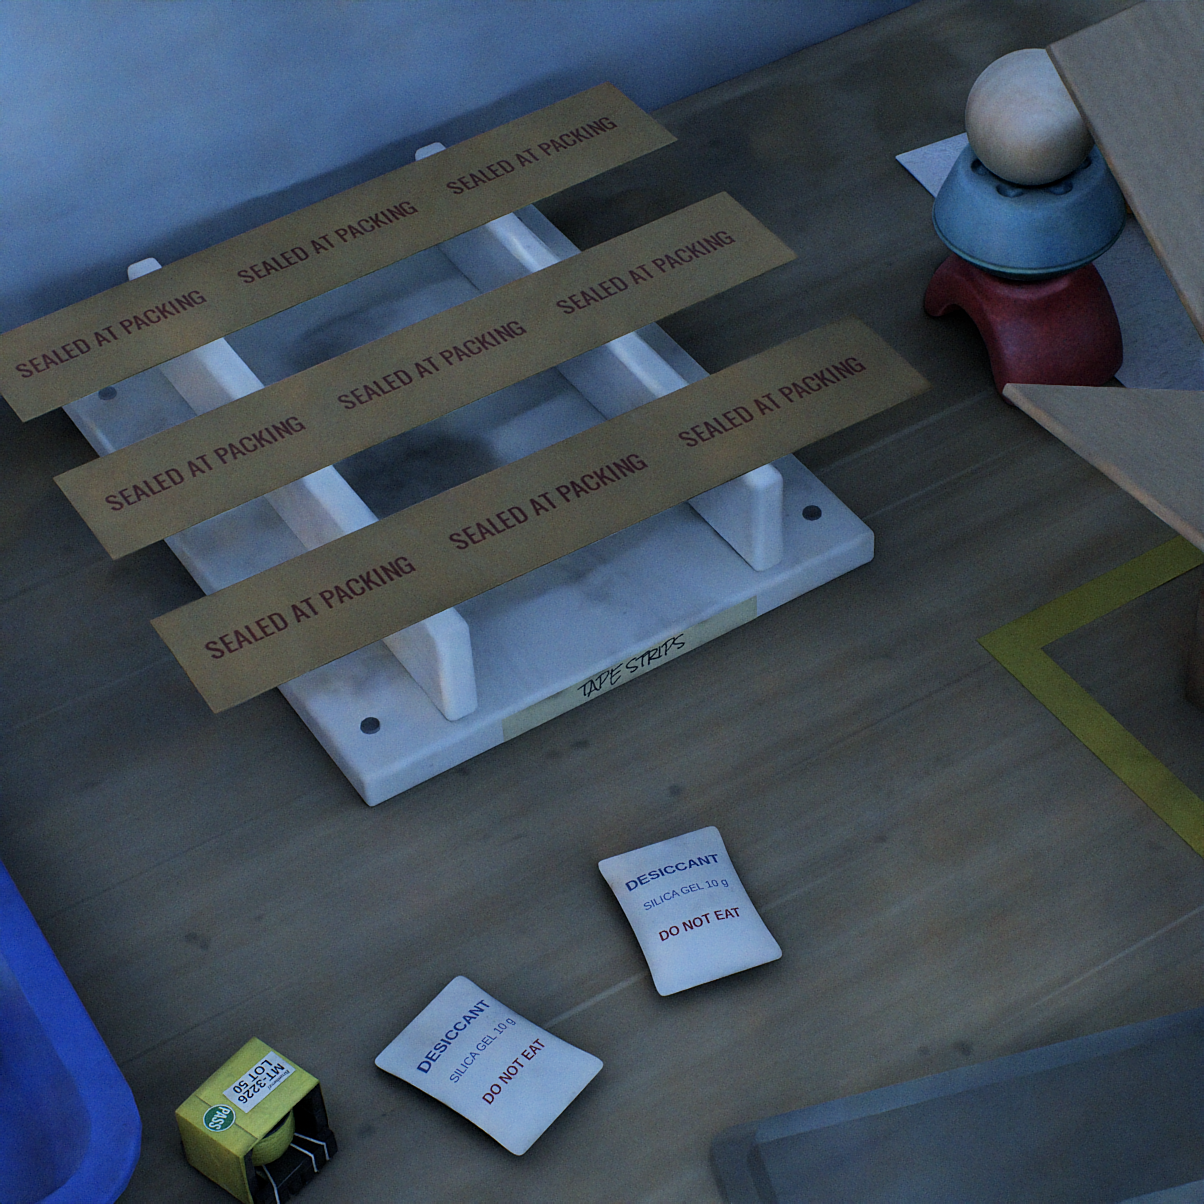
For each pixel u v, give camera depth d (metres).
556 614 0.946
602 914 0.872
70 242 1.075
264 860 0.894
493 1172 0.808
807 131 1.155
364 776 0.899
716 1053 0.834
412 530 0.917
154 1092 0.833
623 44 1.170
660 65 1.188
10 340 0.995
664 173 1.140
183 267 1.020
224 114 1.078
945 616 0.957
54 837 0.904
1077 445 0.738
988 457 1.012
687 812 0.900
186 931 0.875
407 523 0.920
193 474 0.941
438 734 0.910
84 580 0.987
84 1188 0.772
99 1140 0.783
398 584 0.900
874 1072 0.827
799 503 0.979
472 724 0.912
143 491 0.936
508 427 1.013
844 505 0.978
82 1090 0.795
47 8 1.008
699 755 0.917
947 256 1.094
